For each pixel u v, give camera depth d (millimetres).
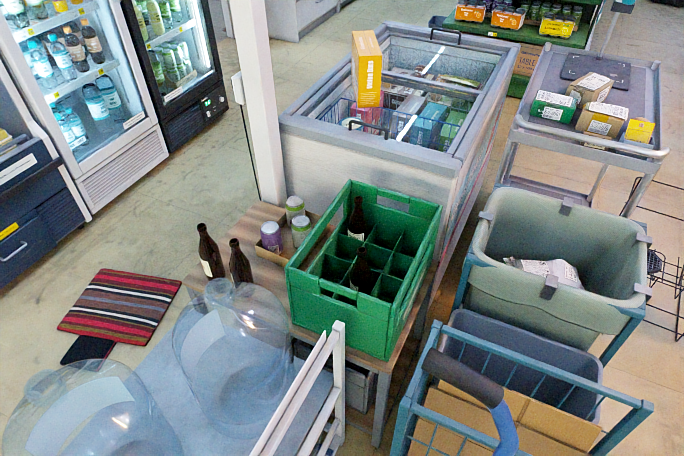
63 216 2254
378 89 1592
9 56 1825
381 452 1602
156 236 2369
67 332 1958
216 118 3109
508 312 1348
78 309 2020
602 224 1366
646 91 1705
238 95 1419
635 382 1784
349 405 1580
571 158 2839
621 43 4069
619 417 1686
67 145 2165
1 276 2045
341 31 4293
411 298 1280
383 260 1422
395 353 1254
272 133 1510
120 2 2214
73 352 1863
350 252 1467
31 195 2069
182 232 2389
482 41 2022
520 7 3162
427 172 1424
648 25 4362
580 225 1393
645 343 1907
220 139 3008
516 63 3240
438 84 1754
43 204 2146
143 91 2473
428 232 1235
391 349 1211
